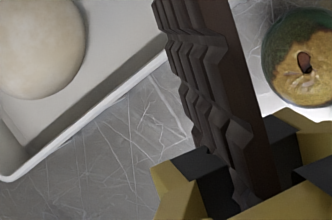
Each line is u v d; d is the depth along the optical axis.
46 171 0.525
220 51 0.113
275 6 0.442
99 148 0.506
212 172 0.121
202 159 0.127
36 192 0.533
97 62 0.480
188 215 0.109
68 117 0.497
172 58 0.206
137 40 0.467
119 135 0.499
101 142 0.505
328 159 0.092
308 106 0.393
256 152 0.110
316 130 0.121
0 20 0.435
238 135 0.120
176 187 0.119
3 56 0.439
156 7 0.203
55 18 0.438
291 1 0.438
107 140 0.503
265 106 0.460
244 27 0.452
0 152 0.477
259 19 0.448
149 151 0.494
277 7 0.442
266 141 0.110
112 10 0.468
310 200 0.083
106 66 0.479
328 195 0.083
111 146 0.503
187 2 0.121
